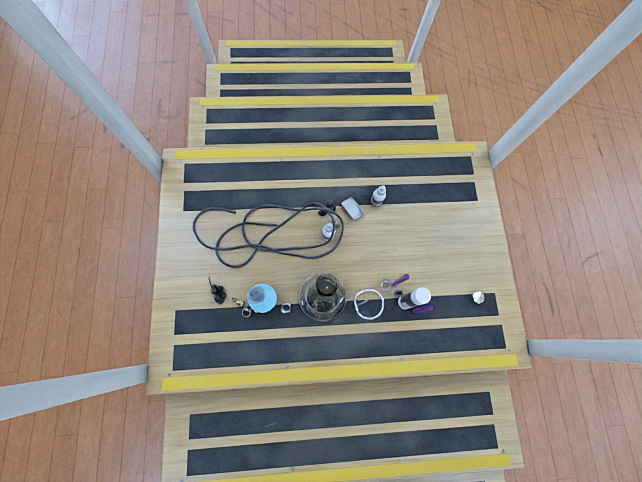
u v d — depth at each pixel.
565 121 1.631
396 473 0.750
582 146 1.599
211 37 1.640
